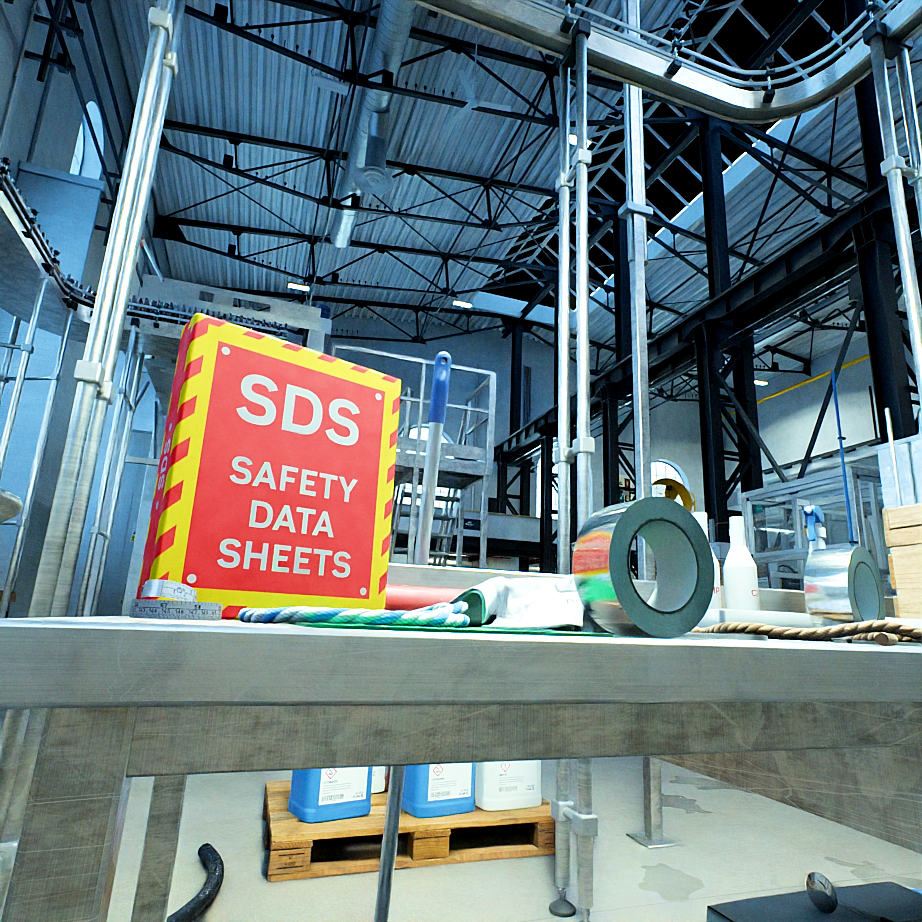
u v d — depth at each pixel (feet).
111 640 1.004
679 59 9.879
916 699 1.587
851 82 9.659
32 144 29.272
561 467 7.847
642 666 1.330
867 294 31.264
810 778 2.486
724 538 39.010
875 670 1.556
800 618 2.723
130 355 18.447
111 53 39.053
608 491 52.676
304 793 7.860
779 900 3.153
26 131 28.654
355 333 79.311
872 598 2.650
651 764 9.181
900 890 3.364
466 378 83.443
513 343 82.094
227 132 47.146
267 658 1.078
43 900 0.982
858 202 31.950
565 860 6.742
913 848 2.096
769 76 10.078
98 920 1.014
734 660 1.415
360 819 7.956
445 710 1.293
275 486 2.198
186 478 2.004
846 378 76.735
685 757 3.178
